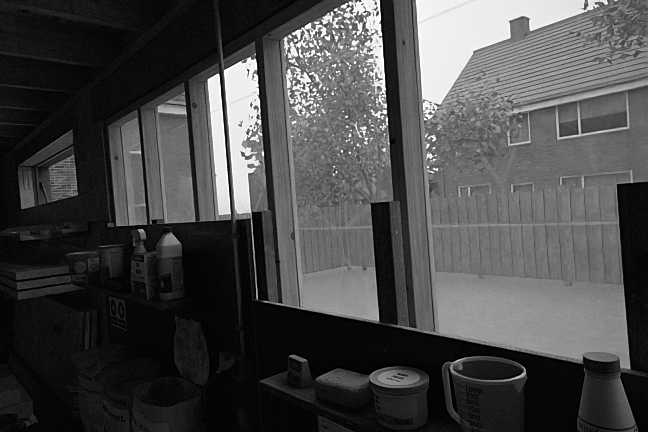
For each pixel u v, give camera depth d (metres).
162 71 2.082
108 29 2.638
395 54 1.118
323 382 1.057
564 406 0.781
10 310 5.951
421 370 0.976
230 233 1.572
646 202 0.692
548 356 0.796
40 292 2.802
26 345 4.246
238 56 1.699
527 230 9.454
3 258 4.248
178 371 1.972
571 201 8.817
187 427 1.592
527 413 0.829
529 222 9.413
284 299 1.547
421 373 0.964
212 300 1.702
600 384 0.650
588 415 0.657
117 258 2.244
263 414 1.488
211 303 1.709
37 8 1.914
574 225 8.806
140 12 2.175
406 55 1.139
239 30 1.590
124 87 2.450
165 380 1.863
